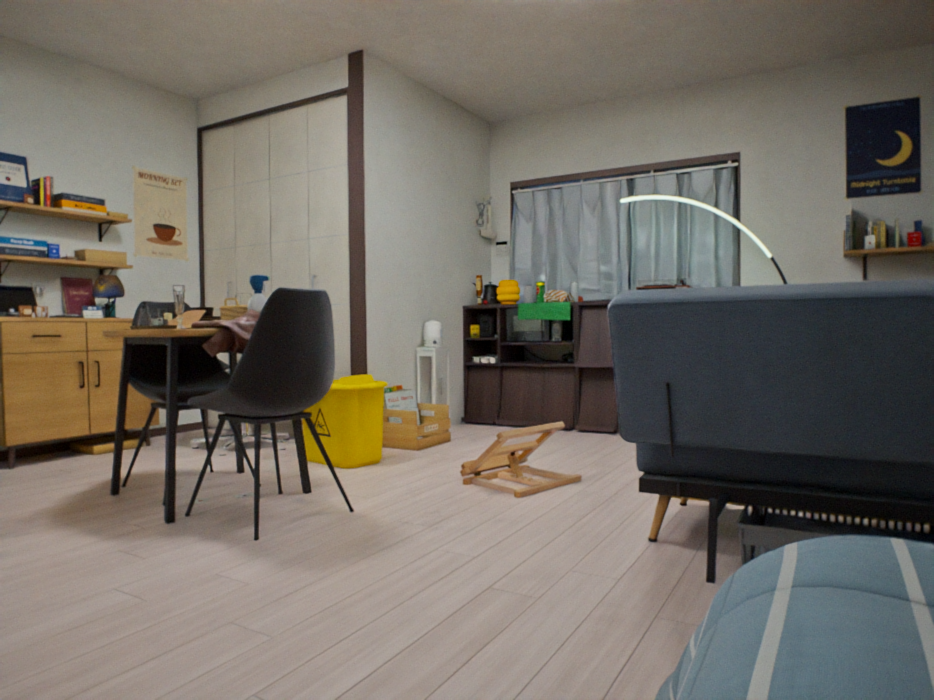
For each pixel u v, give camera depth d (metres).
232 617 1.569
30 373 3.338
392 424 3.846
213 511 2.516
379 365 4.018
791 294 1.631
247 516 2.446
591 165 4.823
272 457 3.610
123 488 2.894
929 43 3.711
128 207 4.178
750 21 3.486
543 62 4.051
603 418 4.356
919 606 0.472
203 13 3.337
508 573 1.851
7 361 3.239
